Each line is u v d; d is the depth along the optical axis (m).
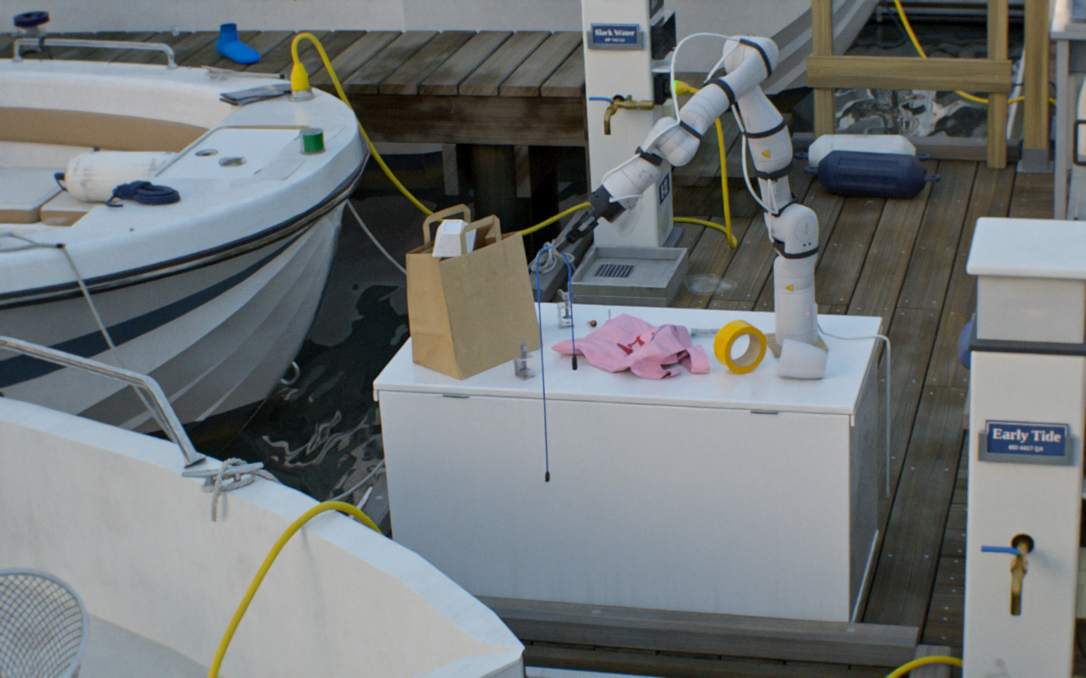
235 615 3.802
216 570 4.141
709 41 9.254
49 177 7.556
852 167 7.871
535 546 5.139
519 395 4.998
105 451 4.292
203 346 6.415
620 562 5.098
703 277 7.279
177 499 4.171
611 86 7.221
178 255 6.027
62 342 6.169
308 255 6.512
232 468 4.052
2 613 4.515
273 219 6.218
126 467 4.262
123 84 7.566
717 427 4.904
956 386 6.347
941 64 8.045
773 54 4.798
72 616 4.490
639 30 7.123
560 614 5.111
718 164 7.871
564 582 5.157
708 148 8.053
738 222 7.761
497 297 5.107
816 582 4.988
